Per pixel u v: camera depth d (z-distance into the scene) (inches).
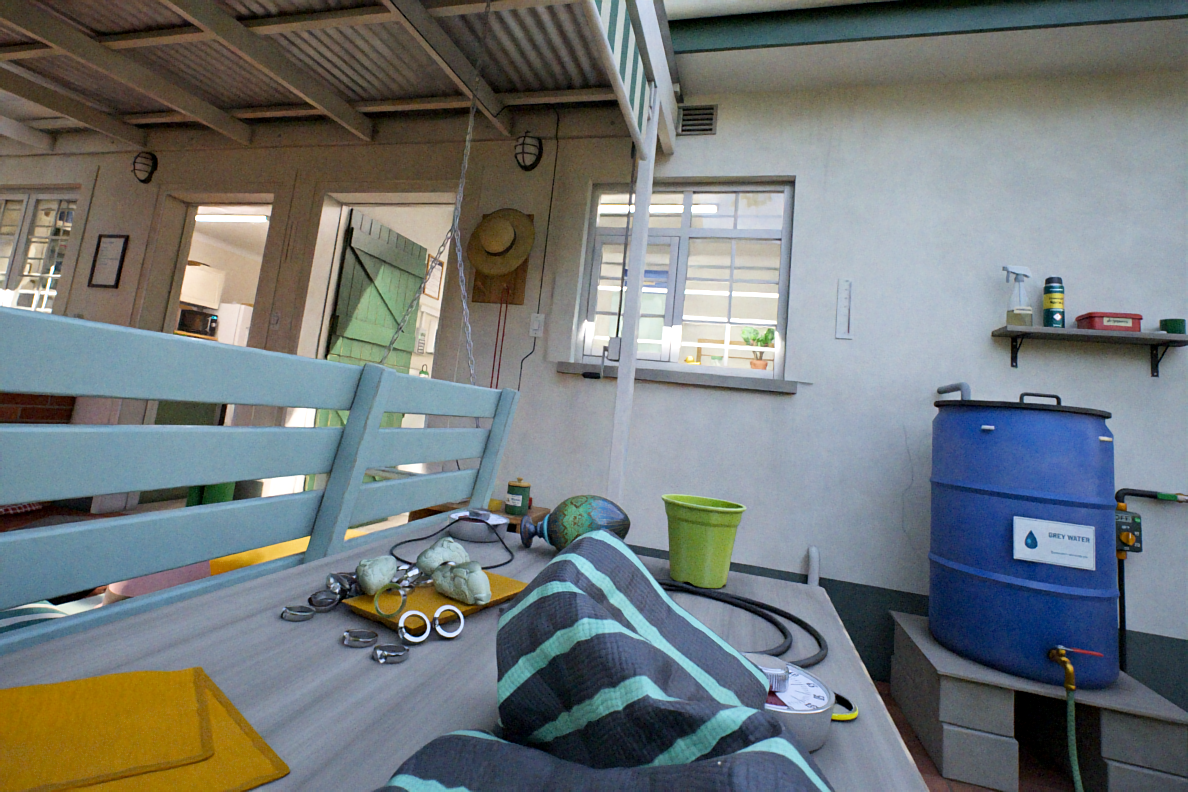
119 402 143.01
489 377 117.35
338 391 36.67
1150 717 62.05
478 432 57.55
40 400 139.38
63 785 9.09
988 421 73.04
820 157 106.20
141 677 12.15
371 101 126.36
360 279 148.82
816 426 99.42
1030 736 78.02
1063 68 95.93
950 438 77.18
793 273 104.14
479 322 119.97
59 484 22.68
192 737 10.62
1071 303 92.28
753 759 7.36
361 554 23.95
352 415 37.95
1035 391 91.66
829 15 95.28
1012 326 88.84
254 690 12.64
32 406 138.01
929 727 70.33
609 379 110.57
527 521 27.95
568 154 120.76
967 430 74.94
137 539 26.29
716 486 102.21
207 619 16.01
